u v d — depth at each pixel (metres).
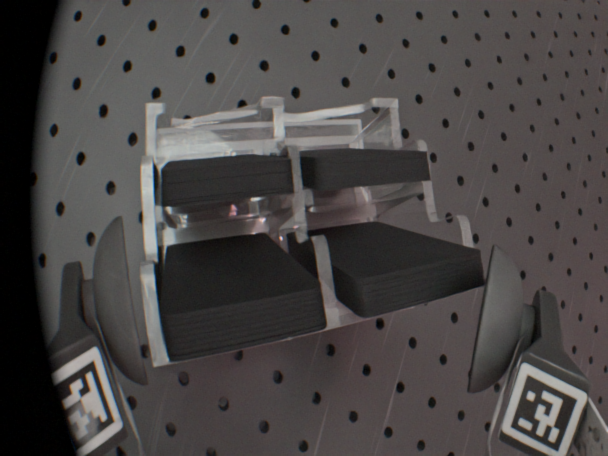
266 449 0.186
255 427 0.185
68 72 0.127
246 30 0.212
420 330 0.268
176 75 0.179
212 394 0.172
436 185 0.295
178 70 0.180
